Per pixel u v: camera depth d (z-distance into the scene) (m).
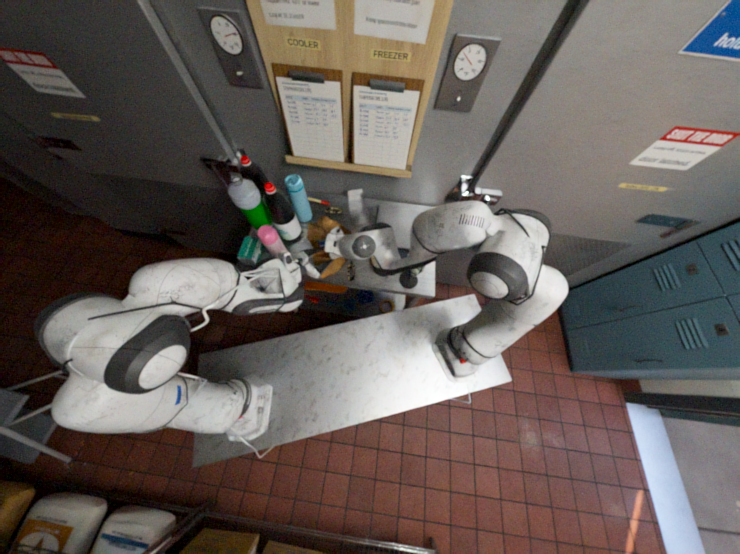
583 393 1.675
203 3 0.625
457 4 0.565
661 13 0.502
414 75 0.700
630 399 1.628
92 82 0.818
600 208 1.019
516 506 1.401
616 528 1.370
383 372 0.946
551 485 1.448
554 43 0.601
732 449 1.555
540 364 1.749
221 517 1.222
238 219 1.510
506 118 0.782
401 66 0.684
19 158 1.320
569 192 0.966
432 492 1.417
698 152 0.750
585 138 0.763
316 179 1.160
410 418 1.577
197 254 2.040
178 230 1.763
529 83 0.686
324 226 1.087
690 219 0.990
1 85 0.872
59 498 1.171
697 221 0.984
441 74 0.698
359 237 0.666
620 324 1.414
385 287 1.006
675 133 0.710
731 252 1.003
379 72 0.706
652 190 0.901
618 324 1.426
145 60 0.731
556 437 1.556
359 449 1.495
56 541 1.058
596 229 1.141
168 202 1.442
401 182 1.102
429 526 1.351
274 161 1.092
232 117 0.918
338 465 1.457
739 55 0.538
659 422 1.607
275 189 0.844
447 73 0.684
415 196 1.172
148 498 1.360
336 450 1.489
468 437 1.541
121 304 0.373
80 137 1.059
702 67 0.569
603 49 0.567
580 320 1.686
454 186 1.079
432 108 0.788
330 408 0.887
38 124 1.021
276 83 0.763
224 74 0.780
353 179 1.126
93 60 0.751
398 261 0.696
